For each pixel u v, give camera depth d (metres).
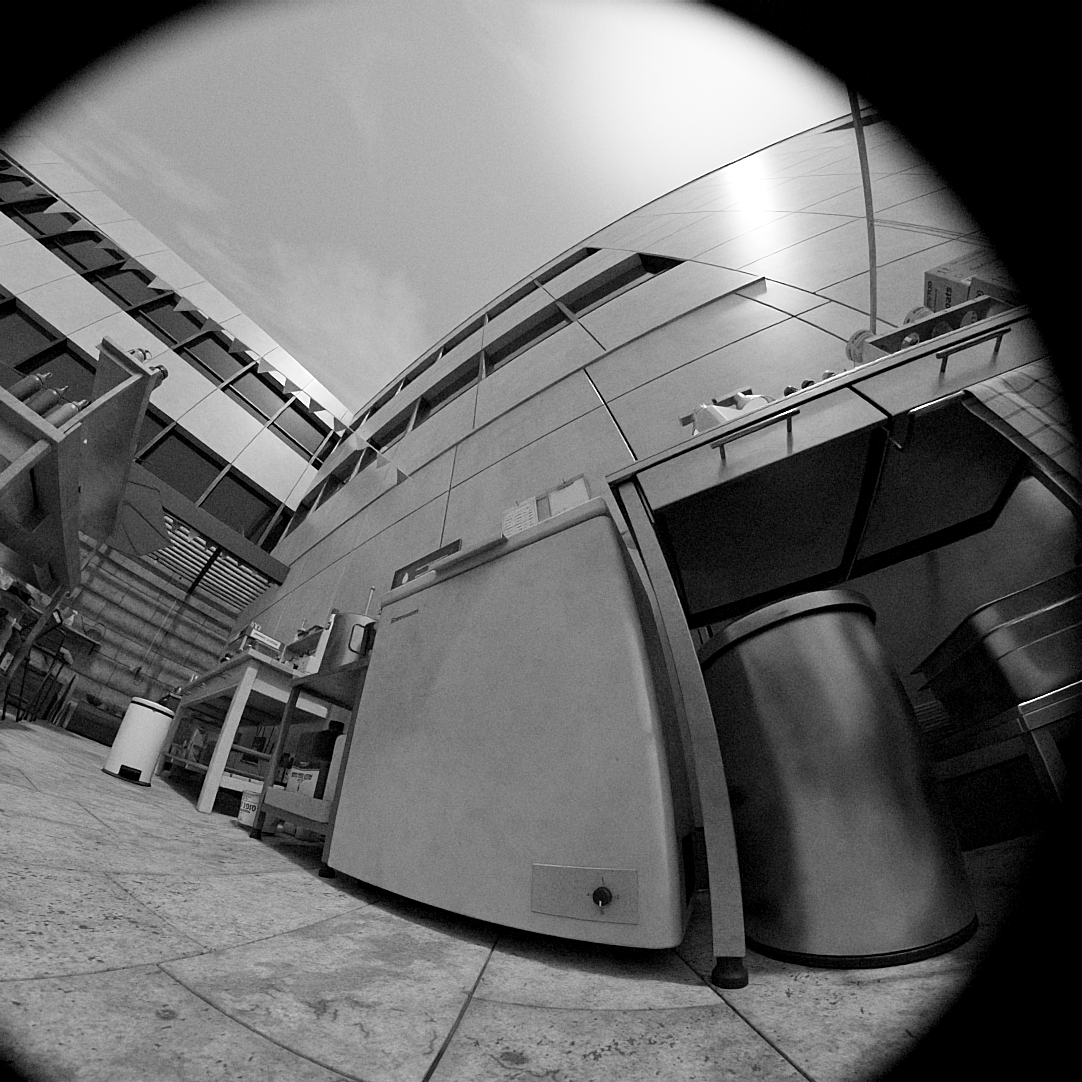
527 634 0.653
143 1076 0.069
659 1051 0.136
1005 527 0.378
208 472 6.211
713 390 1.393
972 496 0.355
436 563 0.926
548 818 0.444
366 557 3.035
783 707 0.351
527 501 1.895
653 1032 0.161
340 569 3.324
